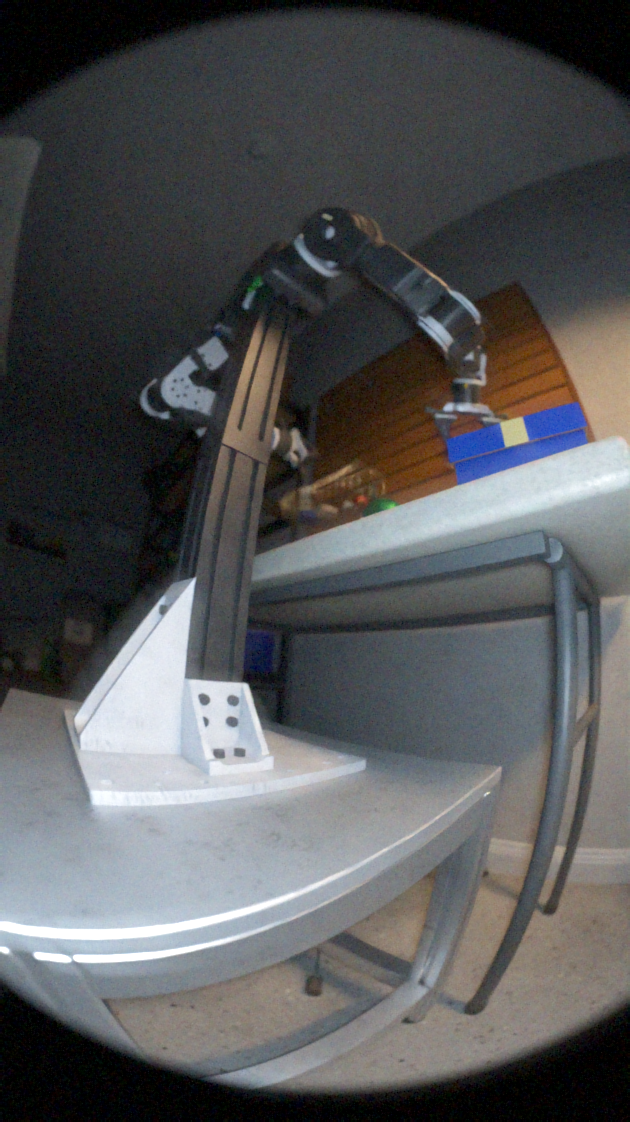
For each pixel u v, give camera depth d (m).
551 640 0.689
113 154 0.673
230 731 0.284
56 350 2.118
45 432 3.126
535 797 0.579
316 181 1.123
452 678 0.861
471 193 1.065
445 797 0.212
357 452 1.375
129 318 1.992
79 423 3.209
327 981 0.230
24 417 2.919
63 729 0.243
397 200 1.211
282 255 0.418
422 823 0.170
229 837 0.141
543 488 0.238
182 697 0.267
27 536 2.886
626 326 0.605
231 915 0.075
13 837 0.066
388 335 1.453
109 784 0.157
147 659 0.253
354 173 1.062
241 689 0.301
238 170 1.016
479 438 0.348
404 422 1.213
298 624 1.151
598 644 0.488
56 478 3.205
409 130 0.742
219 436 0.351
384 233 1.446
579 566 0.378
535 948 0.219
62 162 0.549
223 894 0.088
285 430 0.790
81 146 0.505
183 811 0.161
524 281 0.907
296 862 0.124
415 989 0.148
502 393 0.915
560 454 0.232
